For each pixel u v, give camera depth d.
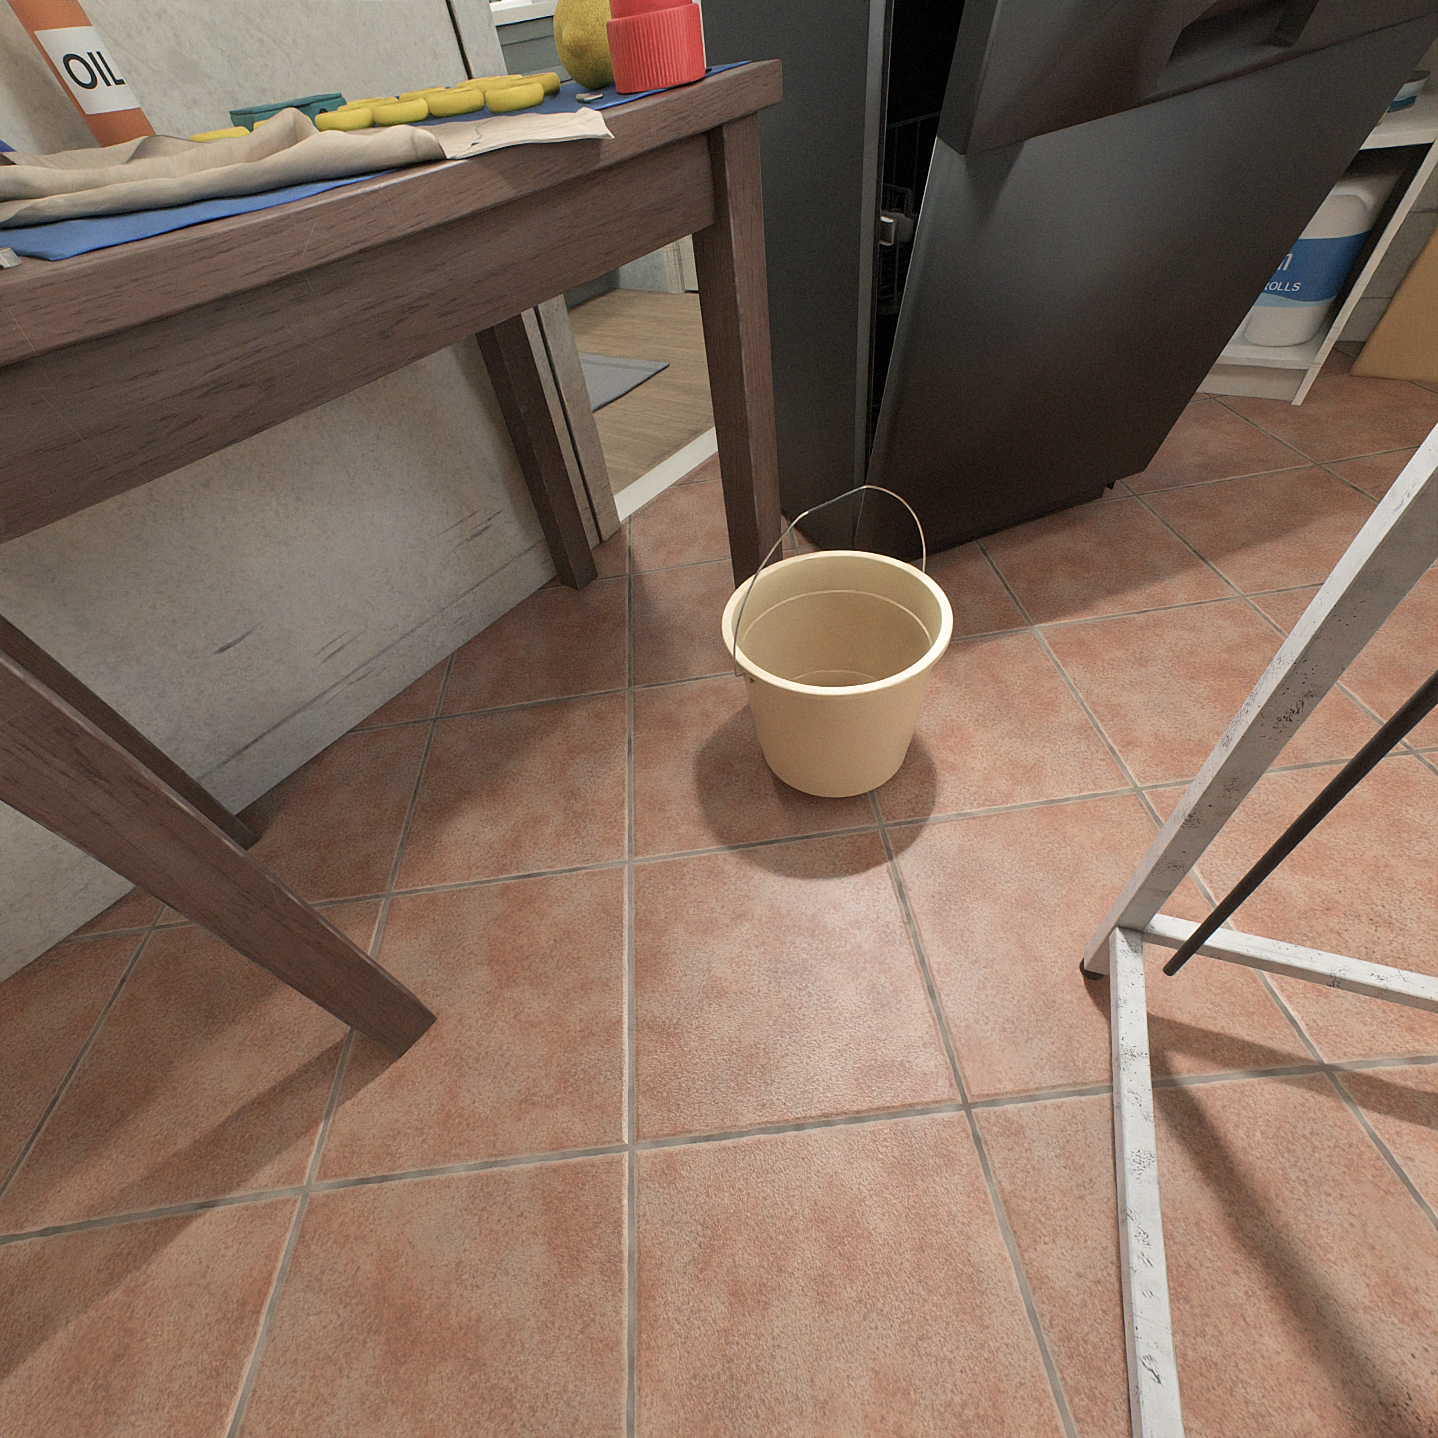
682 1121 0.732
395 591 1.213
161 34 0.763
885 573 0.939
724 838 0.972
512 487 1.324
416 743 1.187
